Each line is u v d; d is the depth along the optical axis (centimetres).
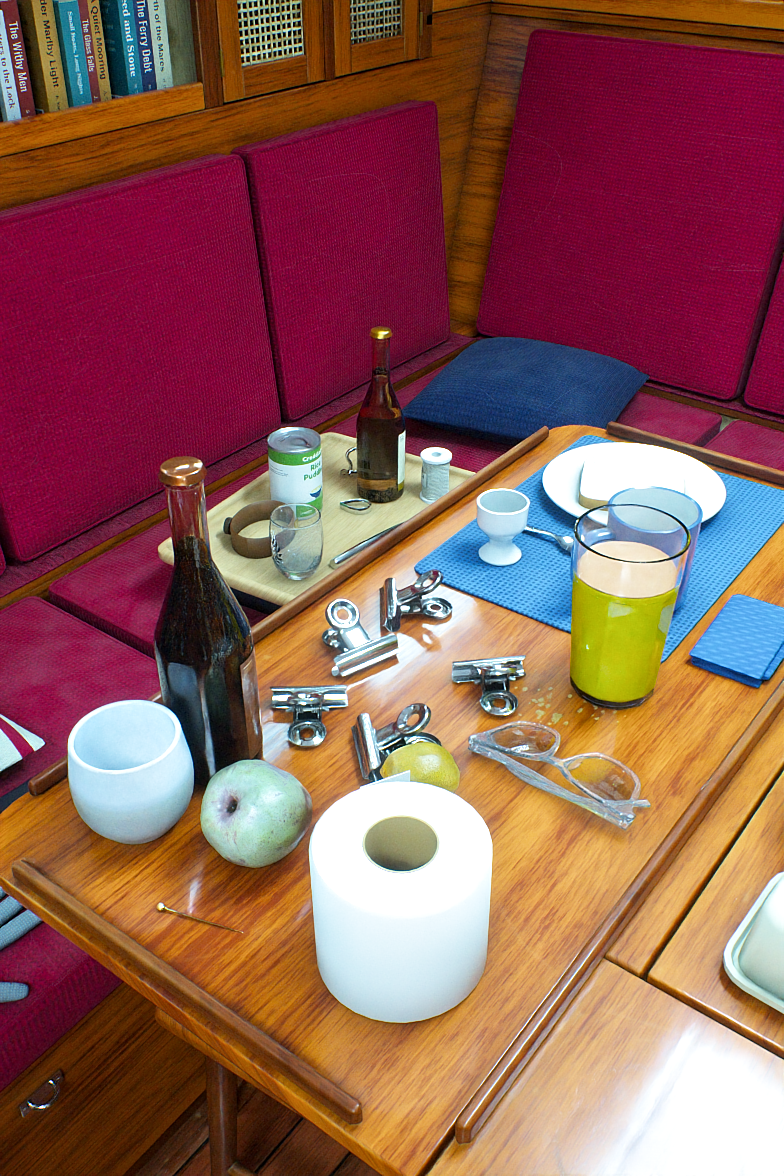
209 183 169.5
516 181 220.0
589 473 118.8
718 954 70.8
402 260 209.8
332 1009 67.5
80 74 155.3
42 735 130.2
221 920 73.1
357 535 155.5
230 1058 66.3
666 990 69.2
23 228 146.7
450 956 64.2
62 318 153.6
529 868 76.7
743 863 77.0
